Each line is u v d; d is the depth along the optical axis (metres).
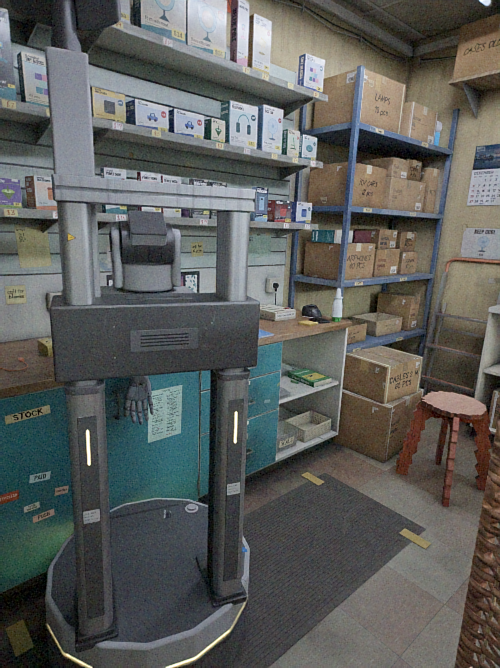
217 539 1.191
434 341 3.371
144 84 1.950
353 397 2.562
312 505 2.080
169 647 1.119
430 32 3.048
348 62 2.806
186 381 1.767
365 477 2.341
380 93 2.503
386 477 2.350
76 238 0.890
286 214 2.382
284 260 2.763
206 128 1.971
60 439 1.467
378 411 2.460
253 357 1.096
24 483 1.418
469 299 3.138
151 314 0.977
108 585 1.097
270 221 2.352
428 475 2.389
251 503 2.083
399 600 1.580
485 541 0.695
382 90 2.509
